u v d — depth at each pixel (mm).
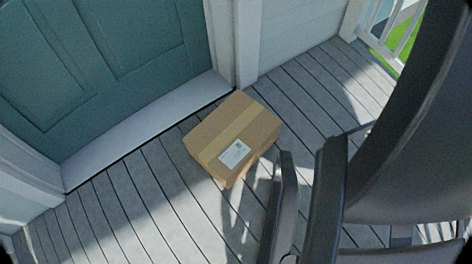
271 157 978
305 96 1115
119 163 982
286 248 462
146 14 745
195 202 898
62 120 812
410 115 188
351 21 1169
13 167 583
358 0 1030
